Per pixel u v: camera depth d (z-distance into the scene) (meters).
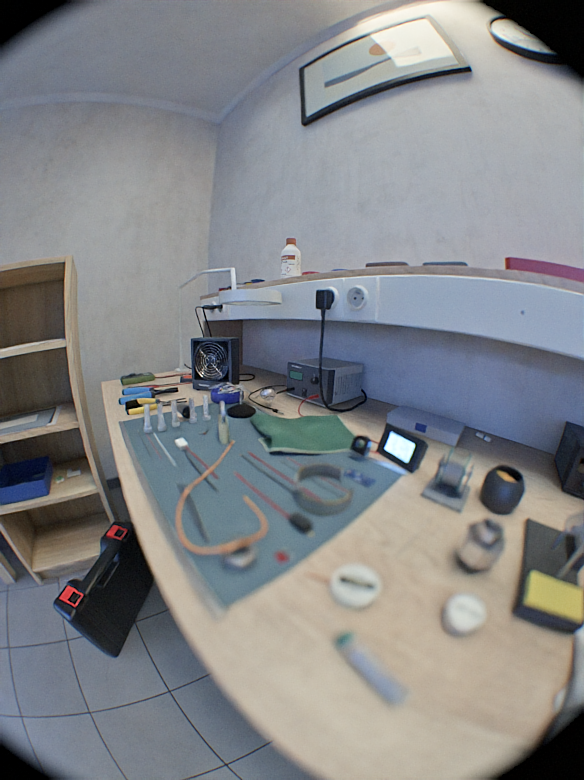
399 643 0.111
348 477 0.337
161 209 1.119
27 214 0.638
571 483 0.195
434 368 0.563
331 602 0.159
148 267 1.189
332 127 0.568
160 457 0.372
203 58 0.463
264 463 0.372
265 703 0.077
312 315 0.571
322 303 0.491
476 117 0.225
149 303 1.253
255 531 0.241
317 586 0.176
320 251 0.772
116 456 0.366
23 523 0.642
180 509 0.255
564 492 0.207
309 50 0.419
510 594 0.113
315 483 0.327
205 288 1.446
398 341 0.631
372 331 0.690
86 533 0.831
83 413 0.685
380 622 0.134
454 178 0.372
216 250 1.309
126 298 1.161
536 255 0.288
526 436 0.383
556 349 0.202
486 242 0.378
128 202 0.986
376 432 0.490
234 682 0.092
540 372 0.344
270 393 0.606
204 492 0.300
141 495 0.282
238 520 0.256
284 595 0.168
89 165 0.746
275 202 0.879
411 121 0.370
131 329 1.225
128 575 0.610
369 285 0.432
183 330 1.427
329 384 0.617
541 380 0.344
